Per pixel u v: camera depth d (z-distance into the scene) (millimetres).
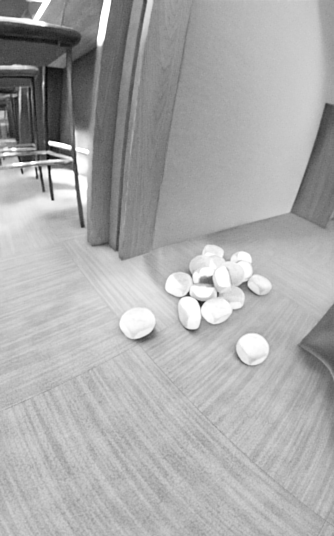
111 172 641
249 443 285
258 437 294
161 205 697
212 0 360
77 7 562
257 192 1119
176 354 433
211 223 958
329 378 402
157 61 402
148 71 406
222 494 214
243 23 459
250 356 407
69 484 202
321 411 331
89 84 1240
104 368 380
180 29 374
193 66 474
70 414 293
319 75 950
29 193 1146
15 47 411
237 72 575
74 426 278
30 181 1375
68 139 1742
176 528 170
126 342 440
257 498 205
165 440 284
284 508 185
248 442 287
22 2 1863
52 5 515
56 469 215
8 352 356
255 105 727
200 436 295
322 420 314
